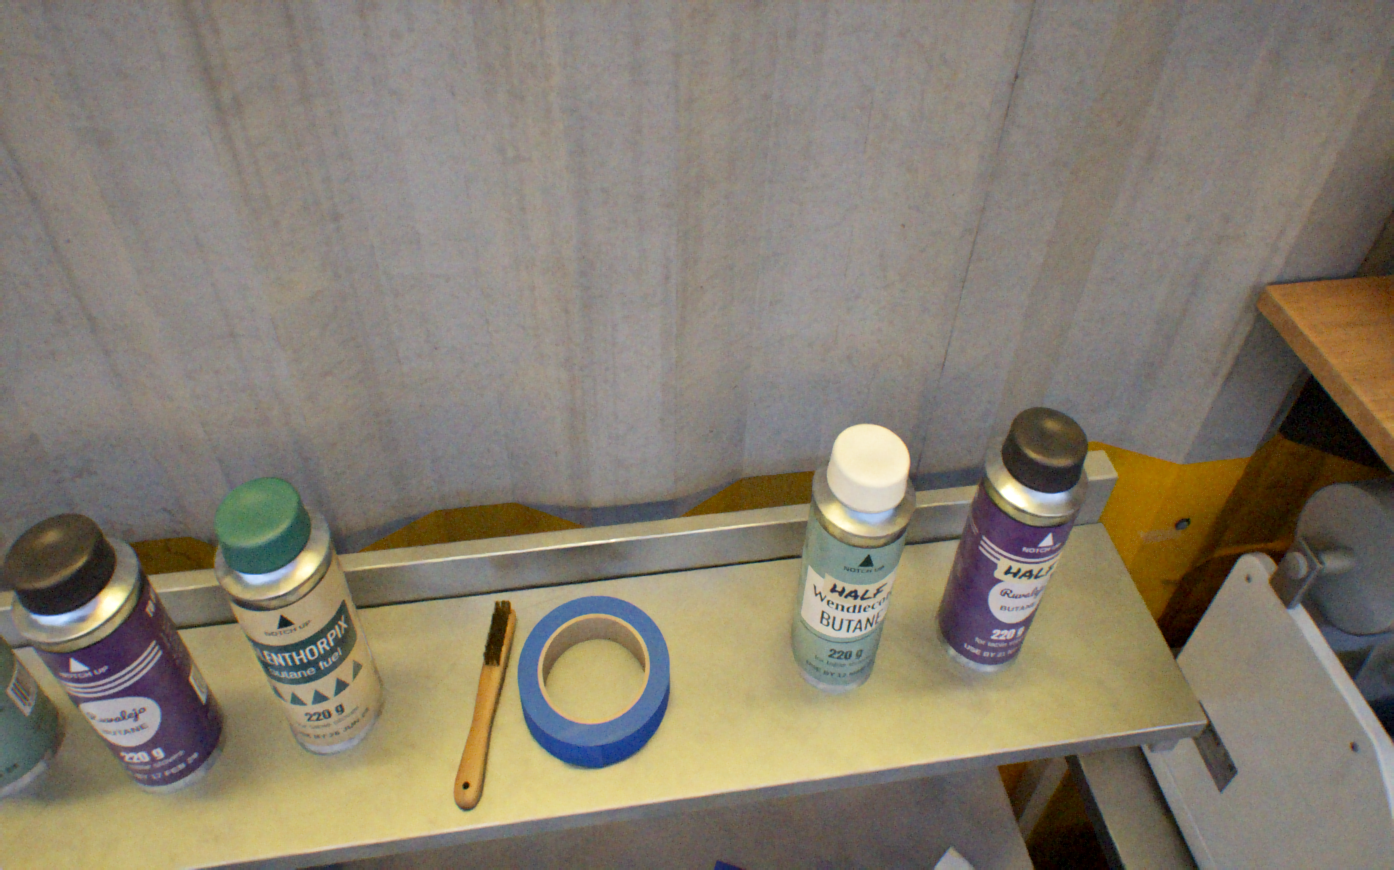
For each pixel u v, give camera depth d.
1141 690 0.695
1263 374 0.797
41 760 0.631
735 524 0.736
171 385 0.645
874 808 1.022
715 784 0.640
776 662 0.703
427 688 0.683
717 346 0.712
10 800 0.622
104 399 0.680
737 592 0.744
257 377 0.644
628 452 0.743
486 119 0.577
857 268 0.701
